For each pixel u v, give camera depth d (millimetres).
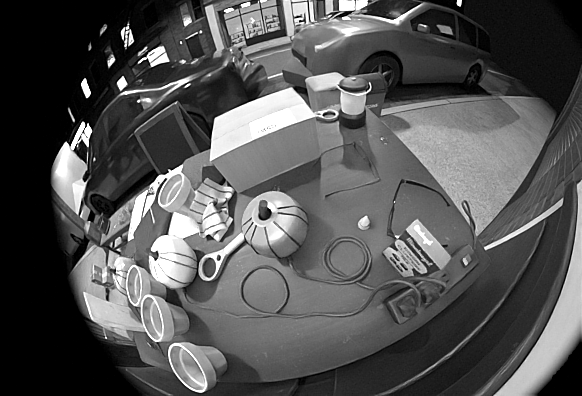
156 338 103
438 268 161
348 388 132
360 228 337
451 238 313
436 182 396
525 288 122
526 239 229
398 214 353
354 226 342
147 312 134
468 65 2244
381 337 218
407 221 343
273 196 271
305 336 223
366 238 327
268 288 272
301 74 2006
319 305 257
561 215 129
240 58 1743
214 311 232
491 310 142
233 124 352
